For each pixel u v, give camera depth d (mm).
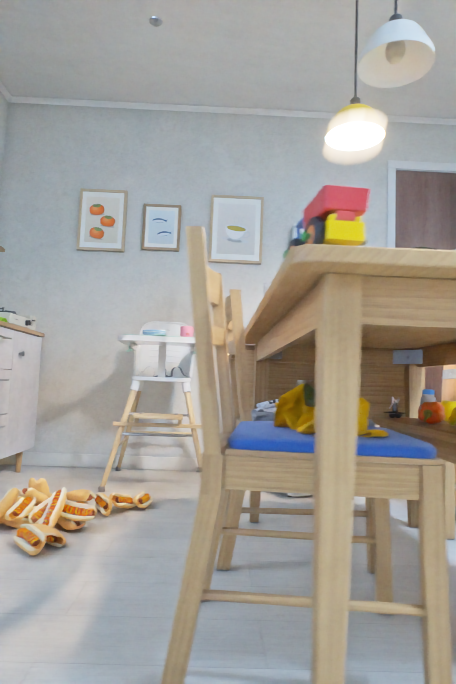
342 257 673
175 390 3035
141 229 3116
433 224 3170
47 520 1657
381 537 1182
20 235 3093
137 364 2749
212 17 2403
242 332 1467
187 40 2571
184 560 1479
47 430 2995
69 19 2453
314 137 3197
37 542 1471
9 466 2908
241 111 3188
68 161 3141
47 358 3032
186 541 1657
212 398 867
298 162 3180
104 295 3074
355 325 727
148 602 1188
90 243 3080
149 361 2832
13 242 3088
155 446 3003
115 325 3060
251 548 1611
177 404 3028
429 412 1521
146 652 969
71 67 2831
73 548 1546
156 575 1356
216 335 1203
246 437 865
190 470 2988
